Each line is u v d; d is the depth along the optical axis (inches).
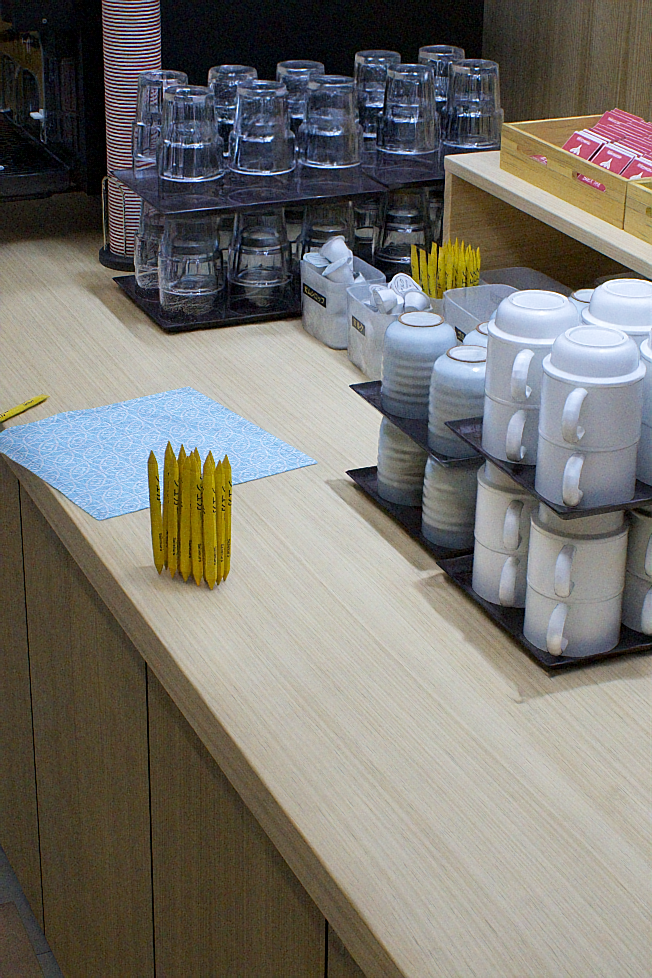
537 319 62.46
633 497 61.90
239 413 83.09
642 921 50.58
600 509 60.41
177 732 68.31
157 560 68.39
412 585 68.28
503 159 92.29
